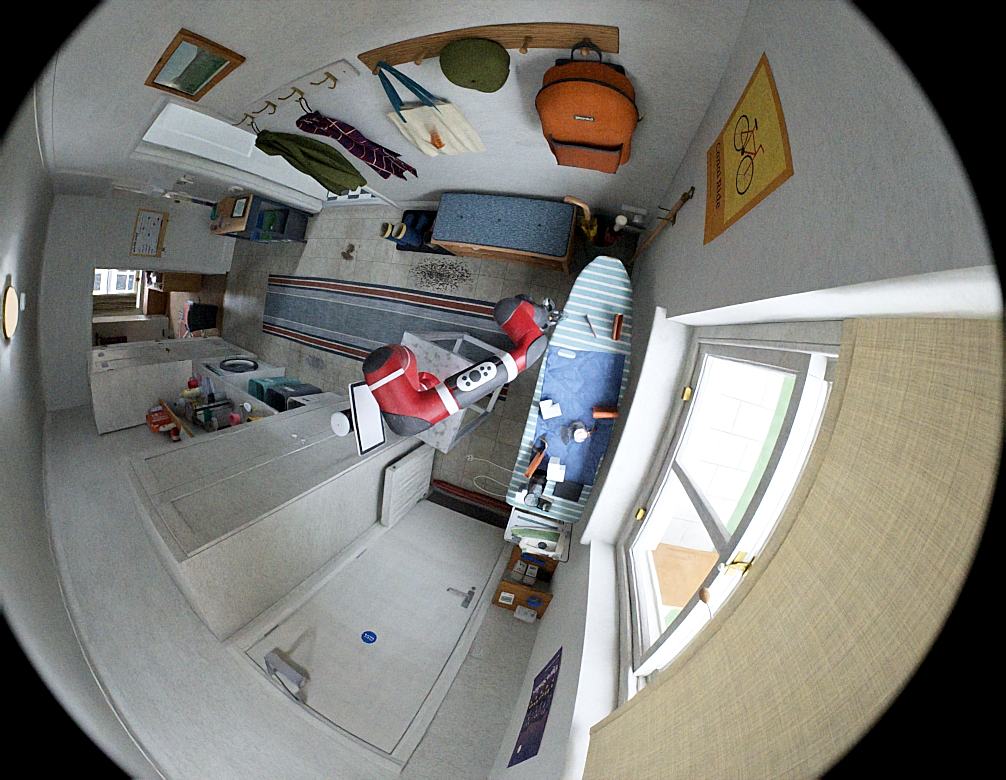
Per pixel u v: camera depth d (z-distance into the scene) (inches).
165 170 48.14
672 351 37.29
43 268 32.04
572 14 14.73
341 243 104.22
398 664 39.49
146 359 80.87
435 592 59.57
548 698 23.35
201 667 22.16
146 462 37.48
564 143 30.43
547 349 50.93
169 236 92.25
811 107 5.22
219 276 137.64
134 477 33.13
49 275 36.31
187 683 17.52
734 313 19.65
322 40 19.58
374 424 43.36
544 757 13.59
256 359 126.65
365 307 103.27
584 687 18.78
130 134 24.09
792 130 7.68
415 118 35.96
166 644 21.51
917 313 3.22
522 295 38.18
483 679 39.25
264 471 52.09
